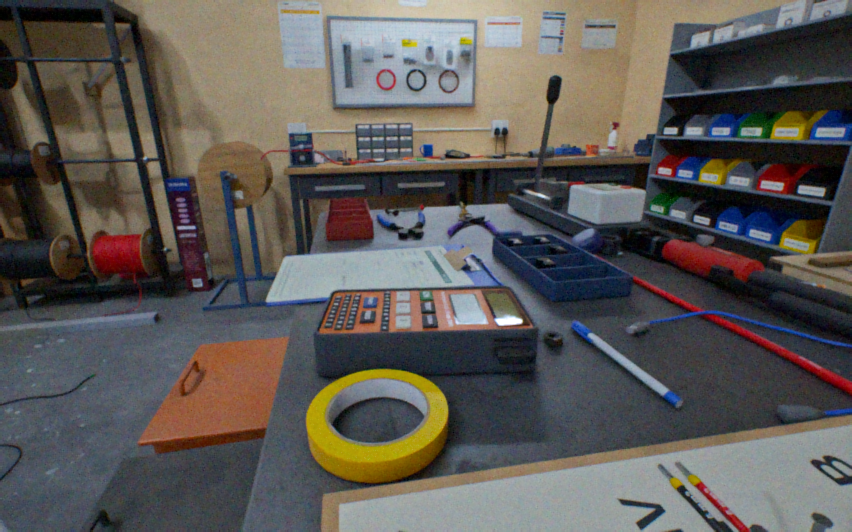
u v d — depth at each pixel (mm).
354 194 2603
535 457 298
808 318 456
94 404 1795
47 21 2605
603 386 377
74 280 2887
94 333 2425
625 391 370
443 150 3351
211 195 2537
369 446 284
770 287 540
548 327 488
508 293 472
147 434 835
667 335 466
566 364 413
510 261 687
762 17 2273
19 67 2713
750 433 295
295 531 246
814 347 437
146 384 1931
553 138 3474
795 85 1867
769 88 2013
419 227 957
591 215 809
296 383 388
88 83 2743
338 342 381
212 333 2404
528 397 364
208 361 1095
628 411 344
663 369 402
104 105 2860
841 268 1452
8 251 2565
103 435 1612
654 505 241
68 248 2730
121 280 2913
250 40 2883
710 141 2646
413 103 3166
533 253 725
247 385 990
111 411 1749
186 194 2799
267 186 2813
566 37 3233
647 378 374
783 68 2184
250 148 2720
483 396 366
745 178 2144
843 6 1754
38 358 2167
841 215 1767
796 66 2121
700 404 351
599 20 3233
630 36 3313
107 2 2344
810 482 254
